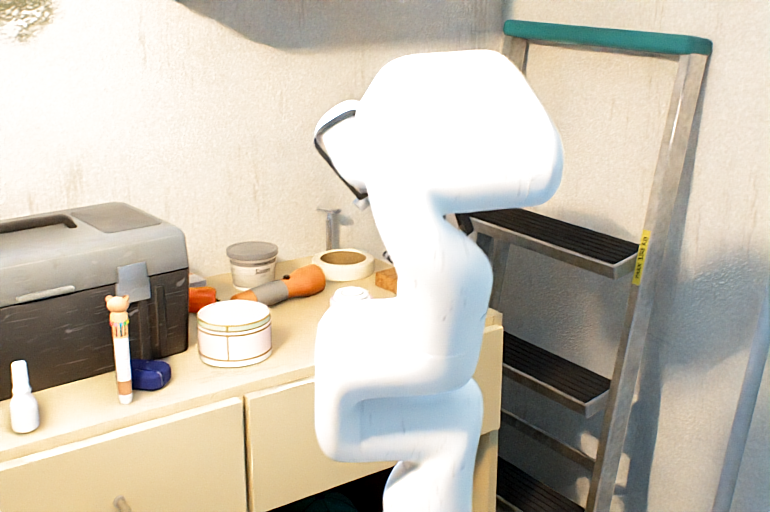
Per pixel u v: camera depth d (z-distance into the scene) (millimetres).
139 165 1591
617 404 1649
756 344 1456
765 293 1448
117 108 1547
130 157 1579
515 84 924
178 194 1642
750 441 1638
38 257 1233
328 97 1760
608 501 1699
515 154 856
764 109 1511
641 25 1669
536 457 2087
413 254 844
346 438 998
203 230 1684
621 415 1661
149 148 1593
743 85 1533
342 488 1914
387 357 929
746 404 1469
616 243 1664
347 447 1007
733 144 1565
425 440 1013
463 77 939
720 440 1688
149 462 1225
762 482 1634
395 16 1799
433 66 941
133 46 1538
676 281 1703
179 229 1348
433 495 1033
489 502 1631
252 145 1697
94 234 1315
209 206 1679
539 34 1780
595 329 1880
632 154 1732
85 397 1261
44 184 1512
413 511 1042
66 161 1523
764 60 1497
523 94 908
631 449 1859
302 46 1705
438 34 1863
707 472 1723
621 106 1734
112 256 1288
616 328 1835
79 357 1296
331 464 1393
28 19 1442
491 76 943
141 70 1554
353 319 938
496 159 853
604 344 1867
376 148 850
